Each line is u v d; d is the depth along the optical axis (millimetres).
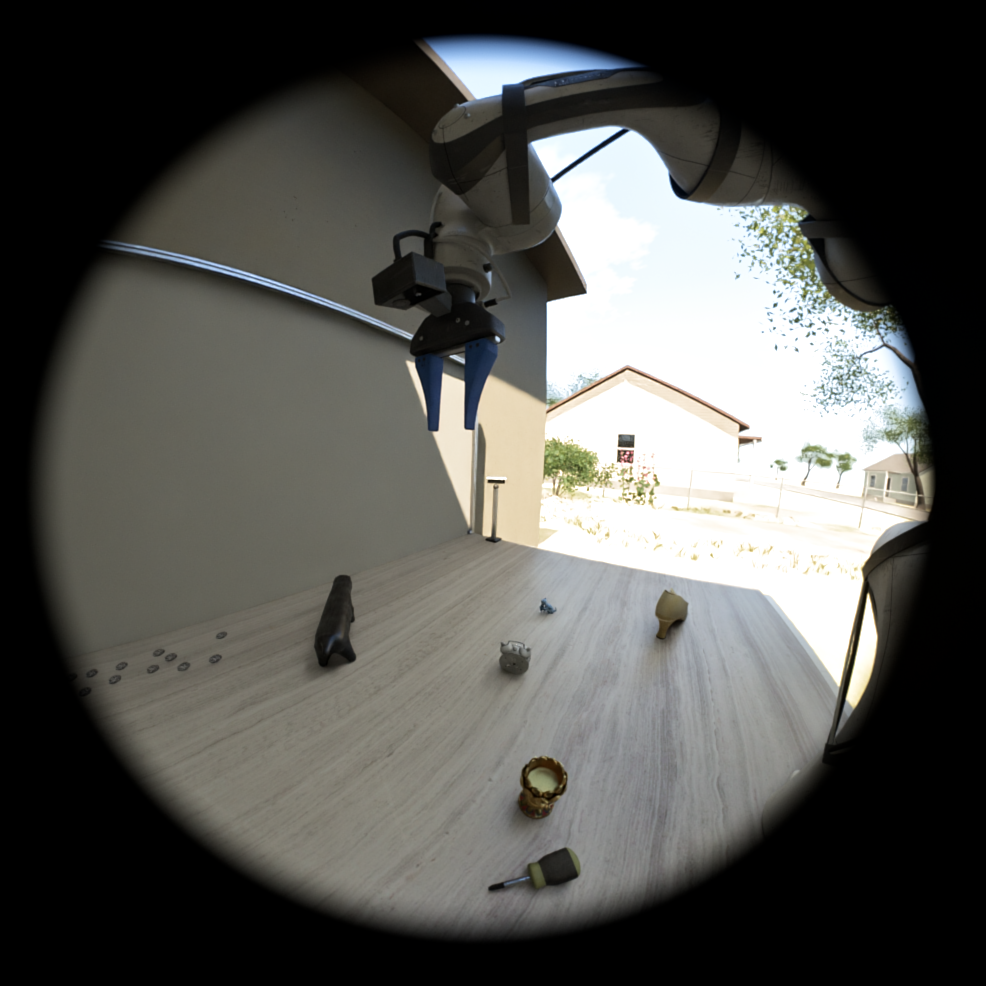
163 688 255
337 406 733
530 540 2304
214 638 416
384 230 808
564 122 113
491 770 264
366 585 769
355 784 224
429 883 124
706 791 182
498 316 1539
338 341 698
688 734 275
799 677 301
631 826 169
